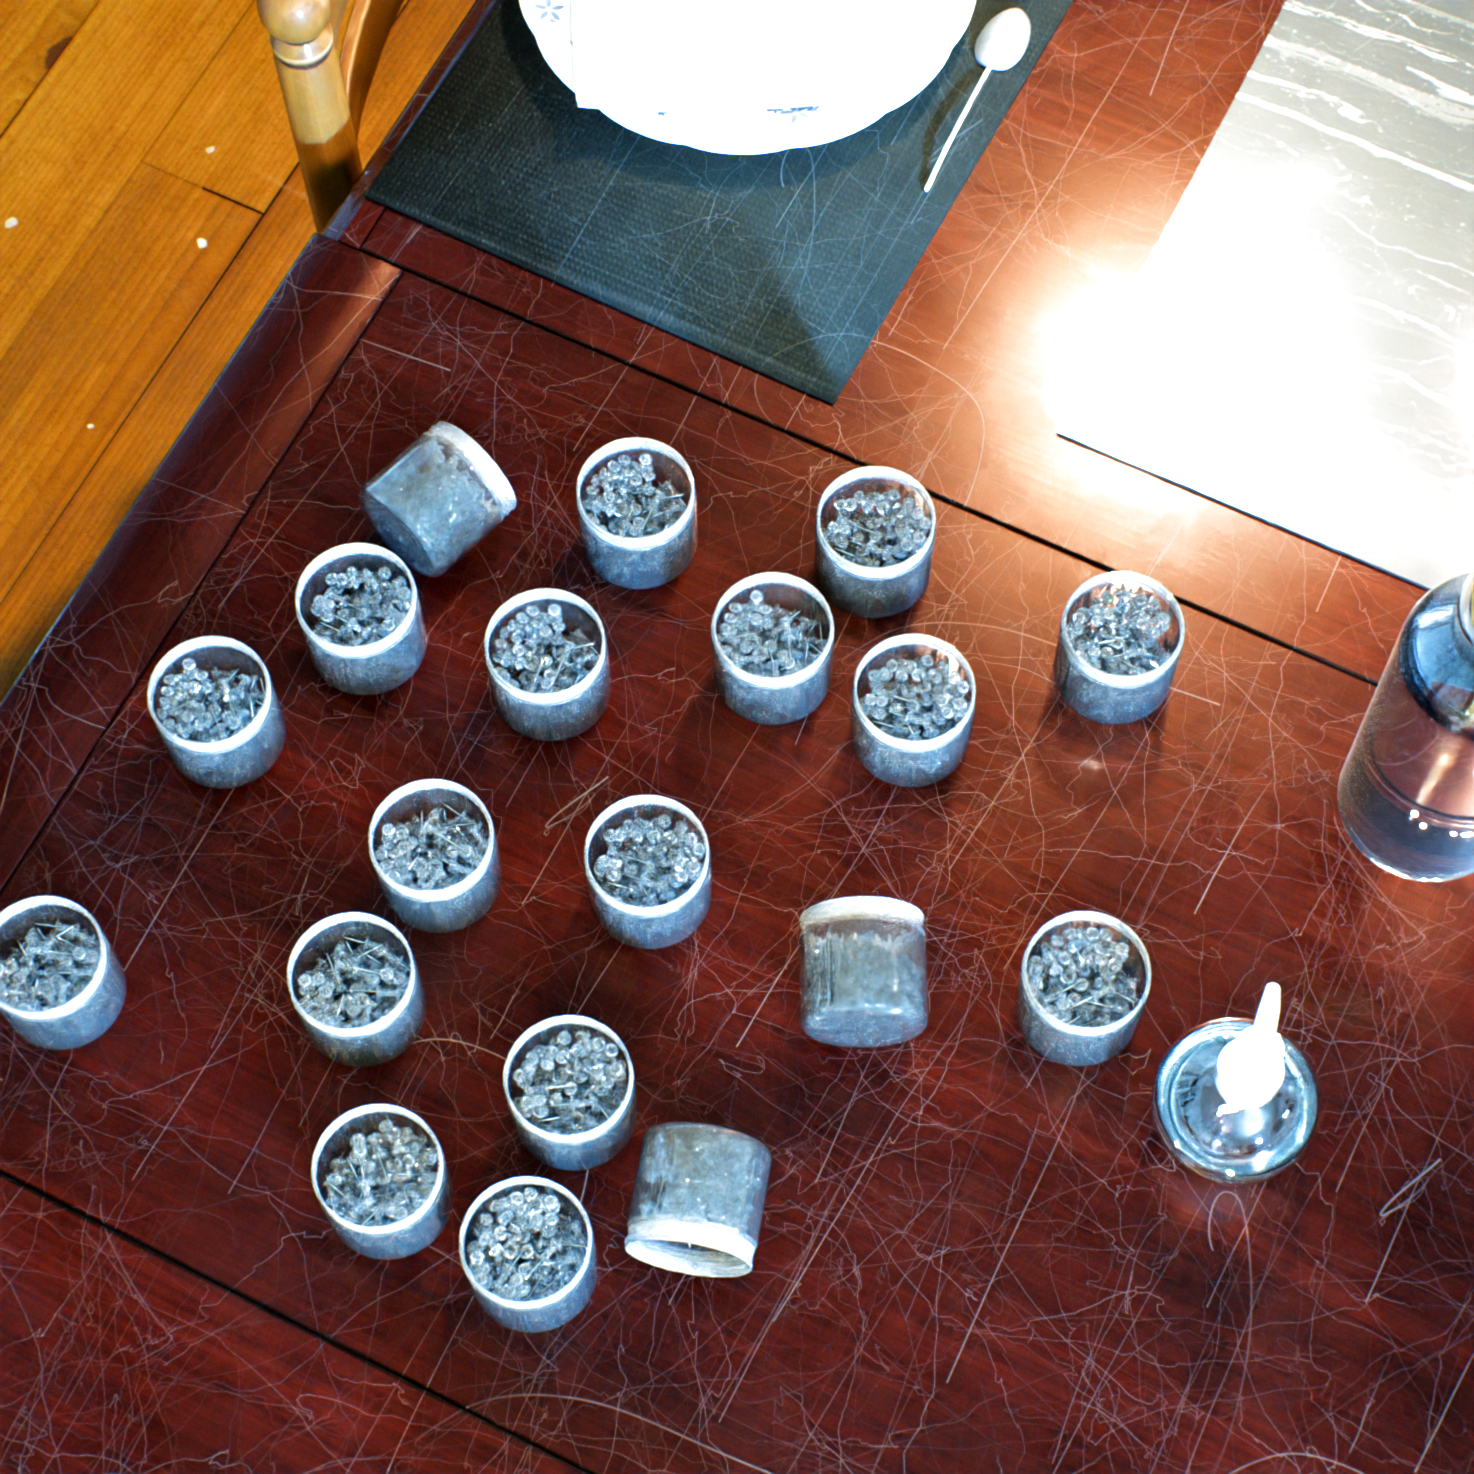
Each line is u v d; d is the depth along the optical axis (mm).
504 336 1693
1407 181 1725
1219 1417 1440
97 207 2640
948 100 1752
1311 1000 1526
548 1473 1433
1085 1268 1471
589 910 1551
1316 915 1544
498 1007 1530
